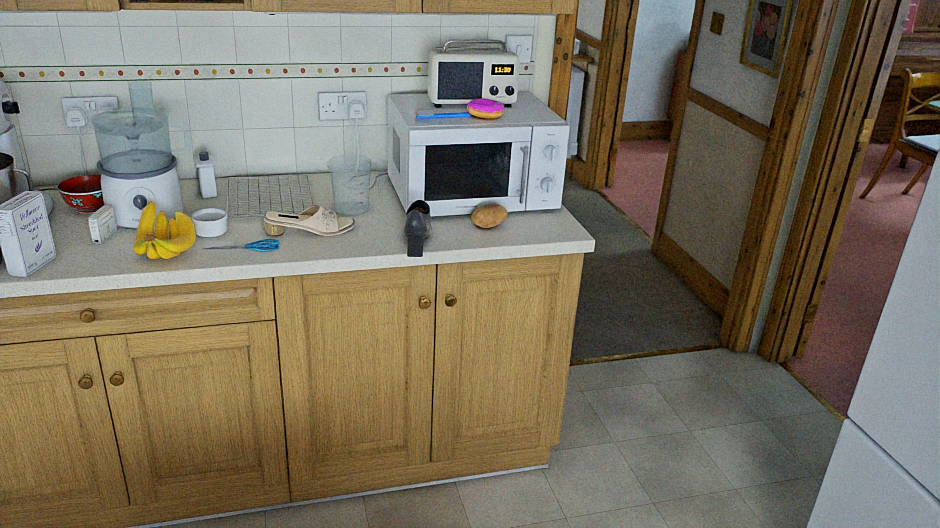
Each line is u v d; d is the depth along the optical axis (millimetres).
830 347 3381
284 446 2203
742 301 3200
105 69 2148
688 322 3511
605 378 3088
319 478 2292
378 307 2070
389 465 2340
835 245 3034
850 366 3254
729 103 3391
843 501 1956
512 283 2152
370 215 2178
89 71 2140
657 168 5353
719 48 3432
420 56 2362
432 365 2206
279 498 2371
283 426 2169
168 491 2171
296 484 2363
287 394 2123
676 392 3028
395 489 2476
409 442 2317
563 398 2397
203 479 2183
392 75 2366
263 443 2179
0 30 2038
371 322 2086
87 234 1983
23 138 2176
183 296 1915
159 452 2108
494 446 2416
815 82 2763
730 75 3368
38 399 1936
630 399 2972
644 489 2539
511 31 2399
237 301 1955
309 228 2023
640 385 3057
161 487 2158
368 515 2378
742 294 3196
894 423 1773
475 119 2136
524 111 2232
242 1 1915
